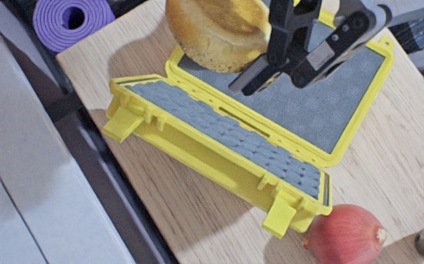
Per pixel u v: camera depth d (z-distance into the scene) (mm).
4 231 485
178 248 638
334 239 570
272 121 597
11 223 486
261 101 601
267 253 635
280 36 316
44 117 504
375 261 632
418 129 659
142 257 1000
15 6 1381
